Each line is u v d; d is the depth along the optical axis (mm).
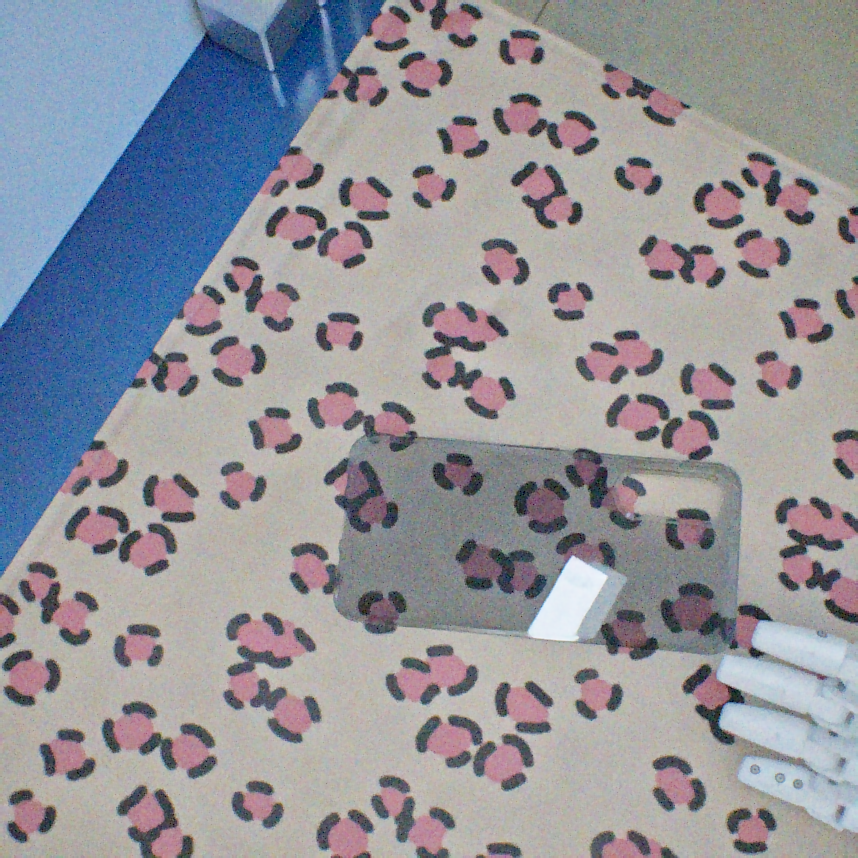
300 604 532
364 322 558
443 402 550
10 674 528
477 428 547
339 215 569
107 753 521
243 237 567
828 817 459
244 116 580
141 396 552
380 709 523
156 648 529
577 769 517
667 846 510
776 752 517
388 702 524
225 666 527
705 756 517
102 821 515
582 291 560
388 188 571
